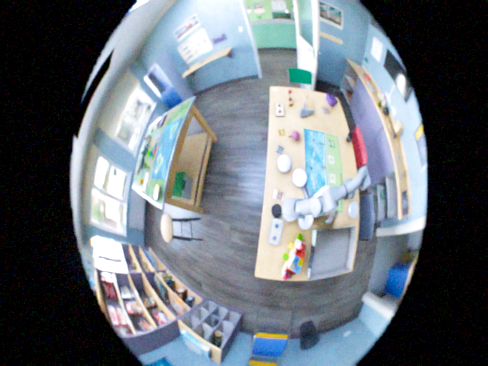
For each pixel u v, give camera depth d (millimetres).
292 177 811
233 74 2231
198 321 767
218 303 1309
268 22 1681
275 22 1630
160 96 2050
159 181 1010
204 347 402
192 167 1767
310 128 860
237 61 1896
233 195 1709
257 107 2008
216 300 1343
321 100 897
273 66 2304
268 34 2113
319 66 1452
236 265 1446
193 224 1773
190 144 1927
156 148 1229
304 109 879
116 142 1034
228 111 2175
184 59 1610
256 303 1214
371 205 517
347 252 531
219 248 1567
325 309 844
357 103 1049
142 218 2069
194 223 1772
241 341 801
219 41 1393
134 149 1768
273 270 686
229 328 876
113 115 687
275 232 738
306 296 1052
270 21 1628
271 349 499
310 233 682
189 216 1831
